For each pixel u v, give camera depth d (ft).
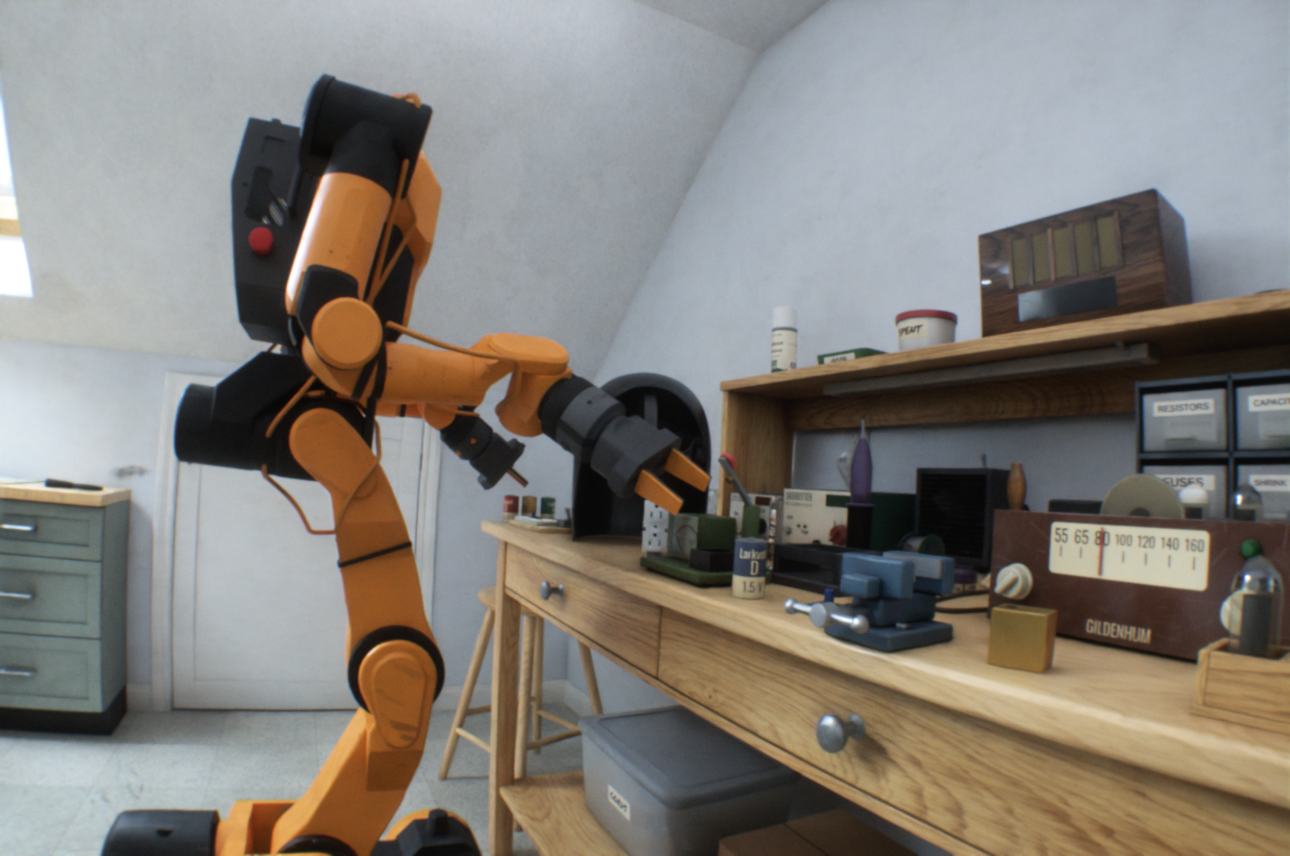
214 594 6.442
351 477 2.797
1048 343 2.468
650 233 6.947
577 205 6.464
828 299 4.691
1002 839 1.208
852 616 1.527
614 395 3.525
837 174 4.677
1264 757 0.723
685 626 2.456
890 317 4.143
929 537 2.696
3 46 3.664
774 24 5.217
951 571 1.579
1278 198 2.085
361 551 2.885
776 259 5.277
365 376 2.308
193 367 6.429
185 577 6.283
